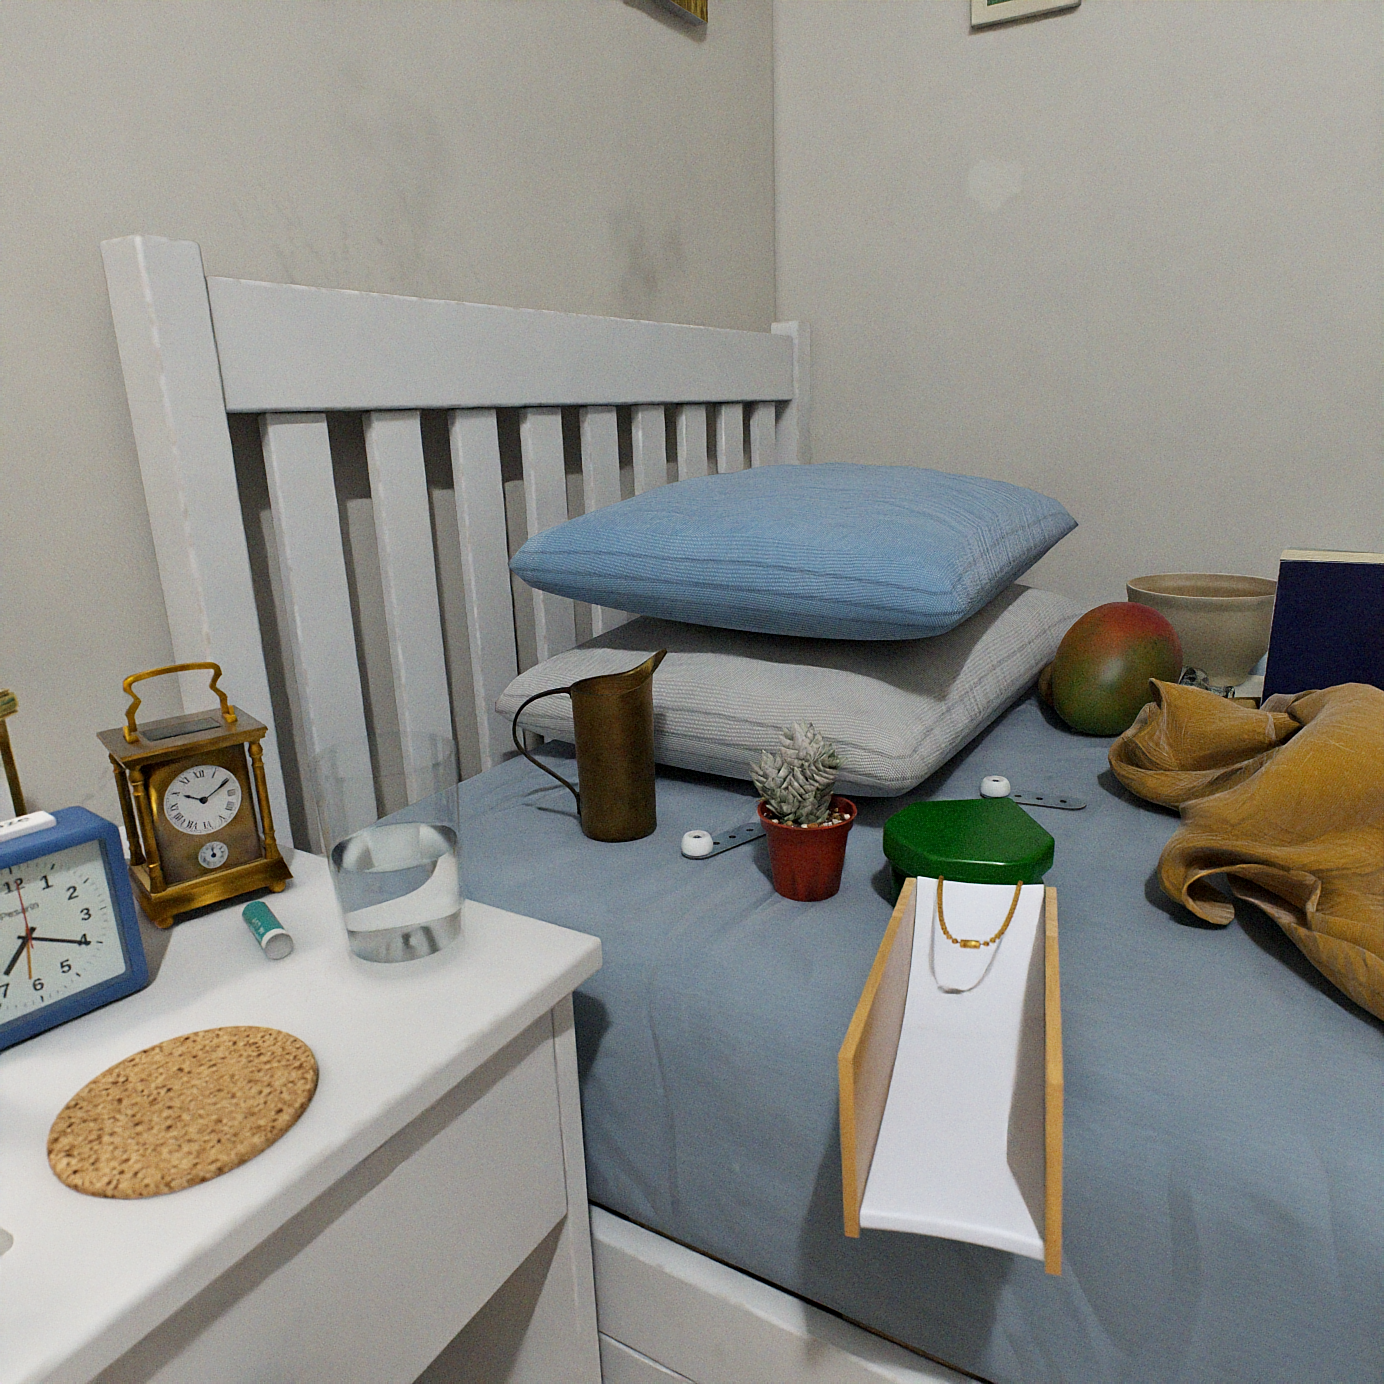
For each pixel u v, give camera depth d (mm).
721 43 1291
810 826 640
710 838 716
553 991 503
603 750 725
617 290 1161
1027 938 533
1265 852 569
